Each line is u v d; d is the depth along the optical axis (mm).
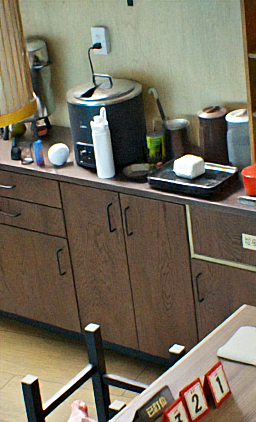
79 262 4877
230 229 4286
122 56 4892
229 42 4510
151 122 4940
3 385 4915
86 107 4597
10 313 5444
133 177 4541
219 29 4516
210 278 4427
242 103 4591
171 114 4850
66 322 5096
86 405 4585
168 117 4867
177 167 4429
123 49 4873
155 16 4691
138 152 4718
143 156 4753
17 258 5132
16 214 5012
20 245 5082
